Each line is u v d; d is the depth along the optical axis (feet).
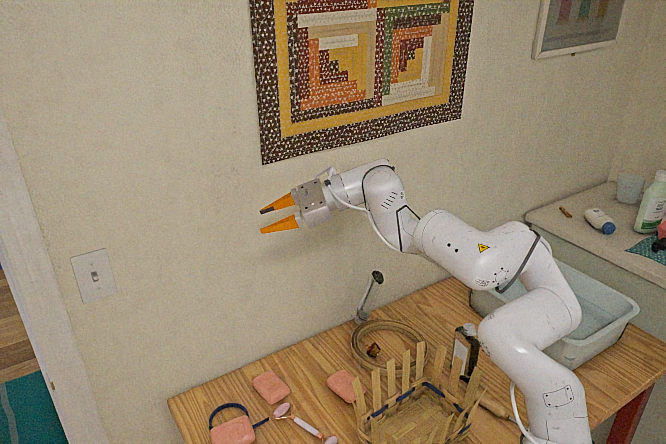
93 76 2.999
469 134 4.999
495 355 2.429
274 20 3.419
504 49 4.784
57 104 2.956
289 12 3.456
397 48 4.062
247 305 4.344
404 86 4.263
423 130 4.638
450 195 5.218
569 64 5.412
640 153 6.424
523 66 5.026
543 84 5.310
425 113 4.521
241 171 3.790
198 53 3.273
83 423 3.883
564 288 2.579
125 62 3.062
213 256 3.958
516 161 5.597
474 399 4.114
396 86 4.213
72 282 3.432
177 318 4.010
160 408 4.283
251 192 3.911
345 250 4.716
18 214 3.039
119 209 3.405
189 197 3.646
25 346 8.351
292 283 4.523
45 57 2.831
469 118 4.906
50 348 3.501
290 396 4.204
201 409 4.093
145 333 3.906
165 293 3.859
